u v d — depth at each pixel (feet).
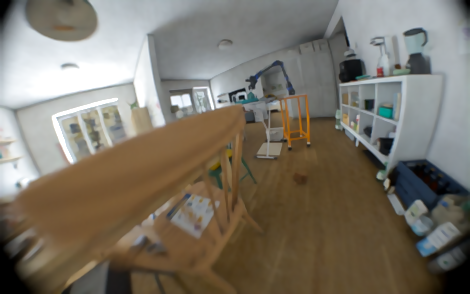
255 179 3.805
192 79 13.861
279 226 1.900
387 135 1.798
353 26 2.407
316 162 3.591
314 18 4.286
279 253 1.326
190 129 0.396
